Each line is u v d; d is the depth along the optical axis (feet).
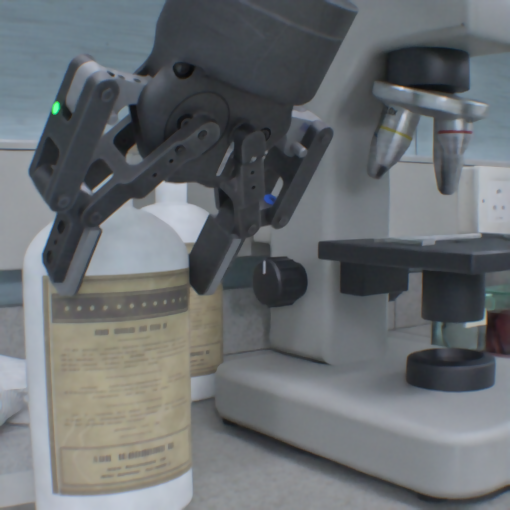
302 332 1.838
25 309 1.175
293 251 1.852
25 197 2.066
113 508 1.182
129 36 2.401
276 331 1.918
